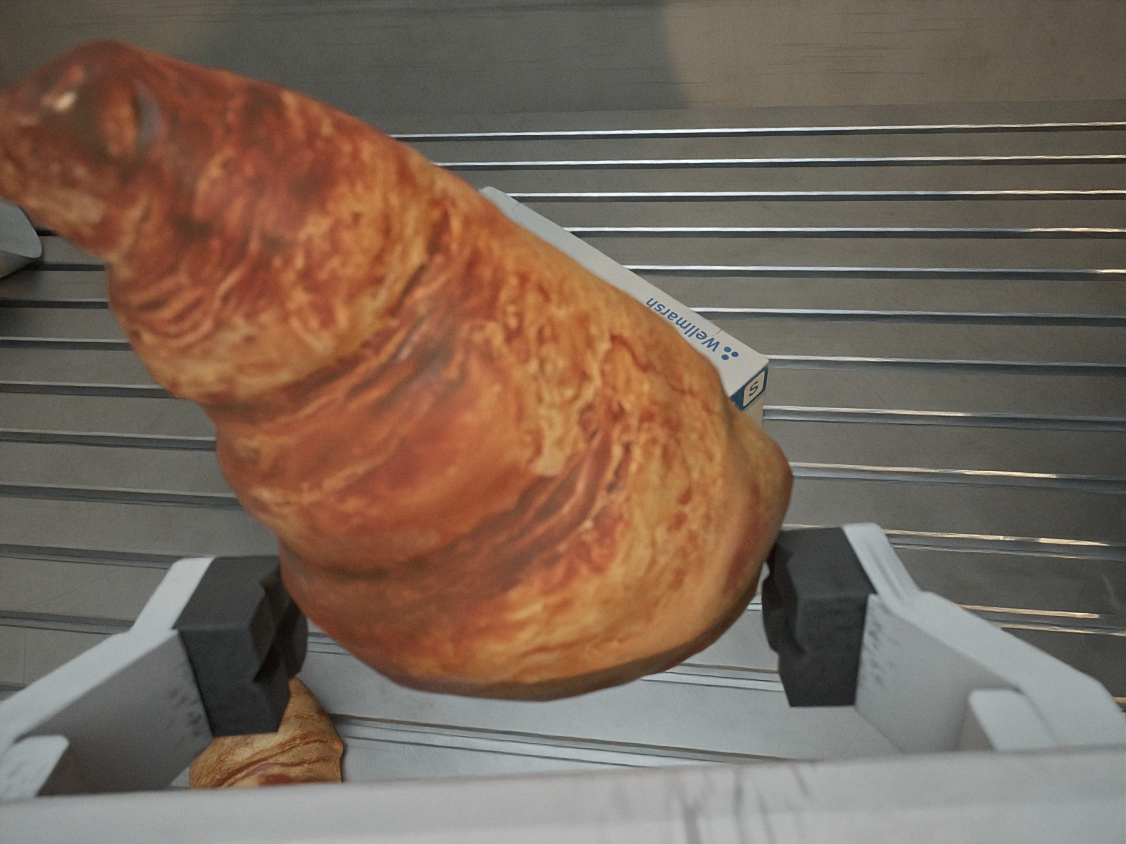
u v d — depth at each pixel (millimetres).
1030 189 608
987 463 472
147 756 100
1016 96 783
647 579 79
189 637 102
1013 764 68
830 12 749
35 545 506
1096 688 84
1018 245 574
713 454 85
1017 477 467
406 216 63
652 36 791
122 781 98
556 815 65
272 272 58
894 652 99
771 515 96
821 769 69
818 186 634
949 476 474
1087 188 602
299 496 73
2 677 453
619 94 842
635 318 82
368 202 61
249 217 56
